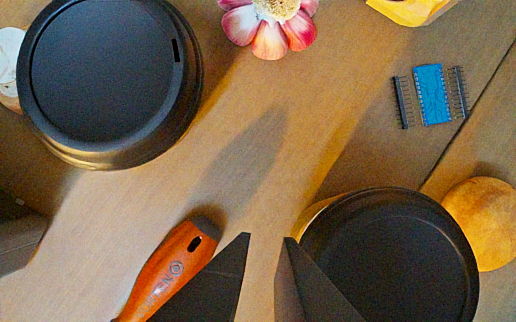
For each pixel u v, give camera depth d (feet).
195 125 0.830
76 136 0.479
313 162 0.833
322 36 0.851
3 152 0.813
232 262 0.210
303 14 0.733
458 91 0.850
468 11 0.867
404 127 0.836
